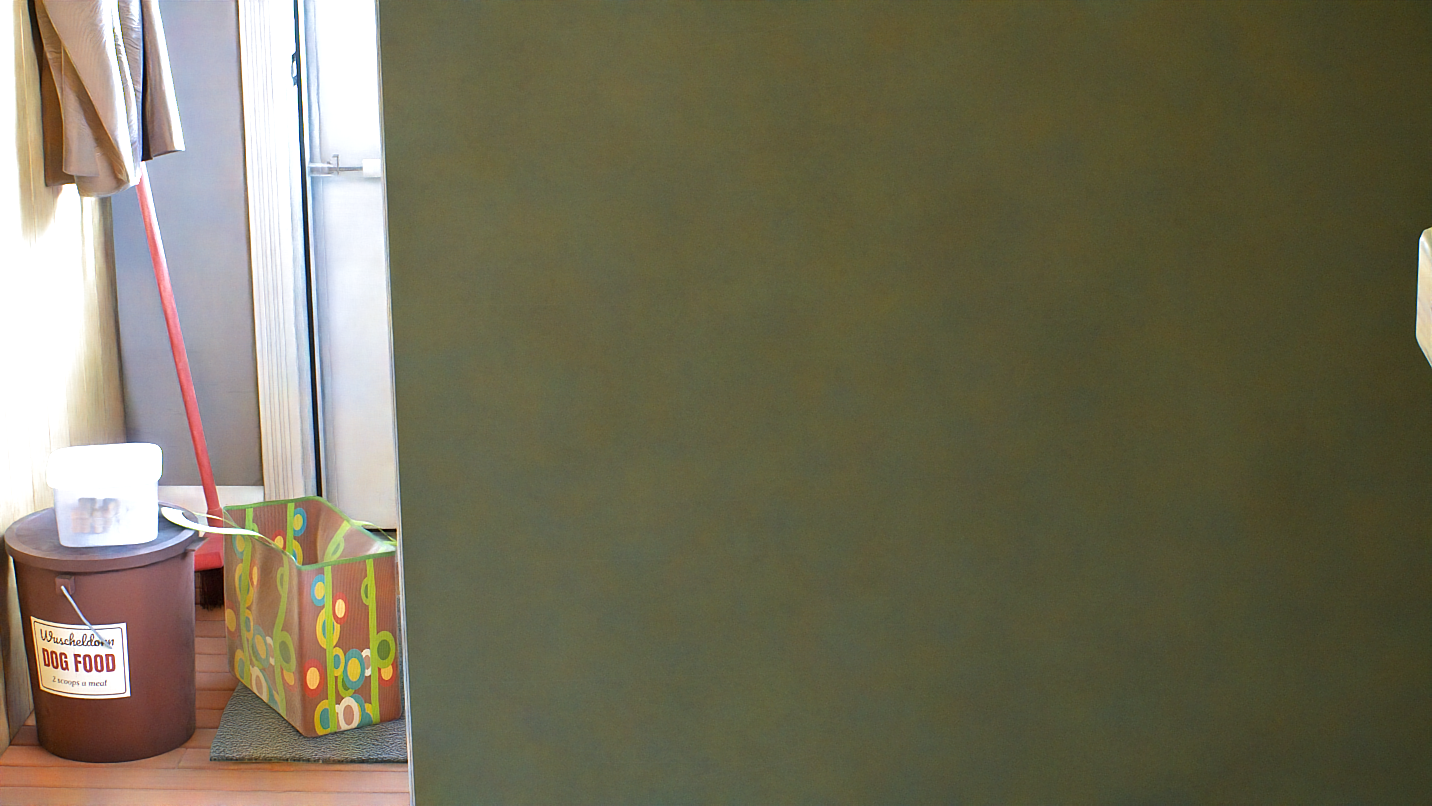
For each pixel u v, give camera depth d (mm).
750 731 1546
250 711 5236
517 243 1488
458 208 1485
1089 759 1540
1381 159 1455
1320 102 1450
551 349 1501
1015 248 1476
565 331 1498
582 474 1516
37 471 5307
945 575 1519
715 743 1548
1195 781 1540
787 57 1458
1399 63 1443
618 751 1552
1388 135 1452
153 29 5361
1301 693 1525
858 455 1506
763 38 1456
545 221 1485
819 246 1481
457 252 1491
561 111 1471
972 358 1491
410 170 1482
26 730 5184
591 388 1505
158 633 5017
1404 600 1510
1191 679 1526
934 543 1515
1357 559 1506
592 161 1476
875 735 1543
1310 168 1458
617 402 1506
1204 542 1508
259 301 5838
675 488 1515
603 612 1534
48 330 5379
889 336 1490
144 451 5099
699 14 1455
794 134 1467
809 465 1509
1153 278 1476
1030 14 1447
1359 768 1534
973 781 1546
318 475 5985
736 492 1514
